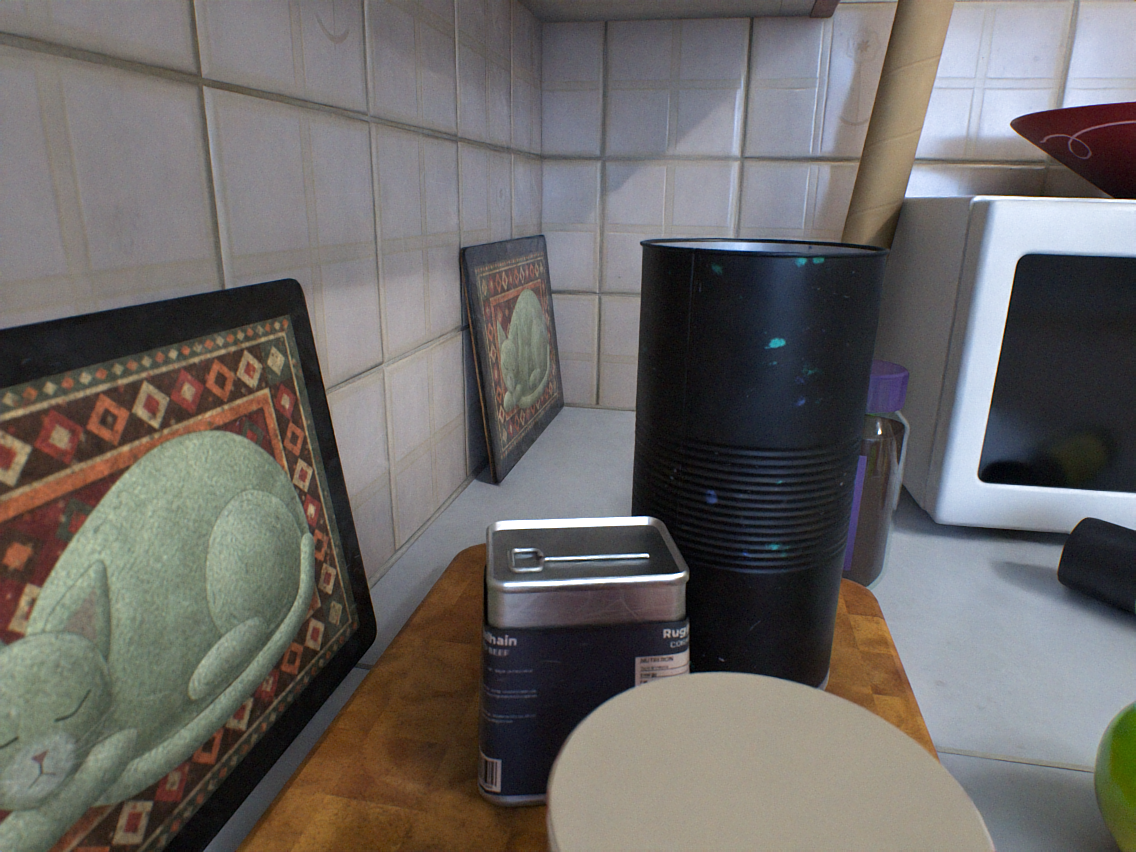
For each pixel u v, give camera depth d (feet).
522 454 2.486
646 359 1.024
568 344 3.040
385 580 1.674
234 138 1.094
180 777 0.934
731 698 0.623
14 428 0.748
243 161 1.118
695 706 0.613
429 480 1.968
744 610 1.013
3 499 0.732
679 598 0.862
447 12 1.835
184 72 0.986
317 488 1.277
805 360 0.908
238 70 1.091
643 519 1.005
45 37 0.779
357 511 1.576
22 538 0.749
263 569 1.122
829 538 1.013
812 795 0.521
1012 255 1.672
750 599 1.006
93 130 0.850
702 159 2.732
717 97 2.658
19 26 0.748
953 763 1.144
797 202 2.704
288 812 0.890
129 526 0.883
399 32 1.590
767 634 1.023
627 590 0.850
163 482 0.940
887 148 2.223
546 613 0.846
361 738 1.017
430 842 0.853
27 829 0.731
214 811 0.987
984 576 1.730
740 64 2.612
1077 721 1.239
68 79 0.811
